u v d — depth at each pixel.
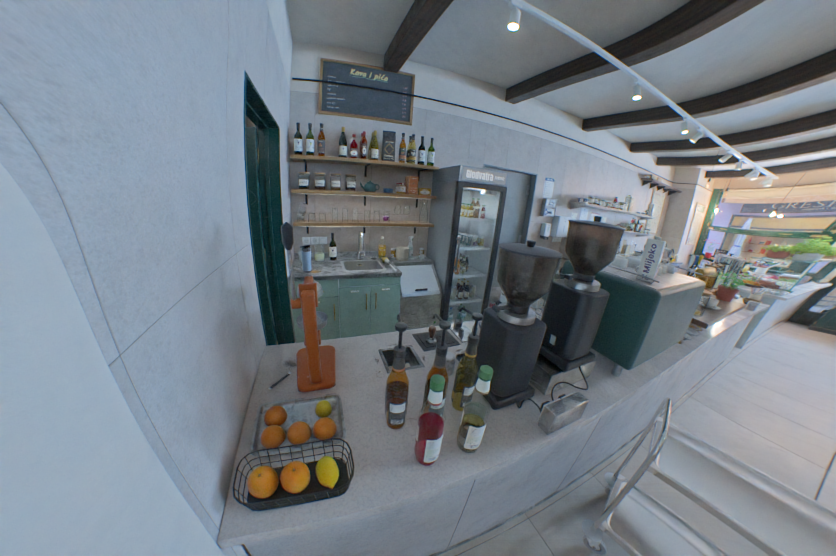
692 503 1.110
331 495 0.516
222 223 0.678
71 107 0.206
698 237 4.992
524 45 1.799
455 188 2.347
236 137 0.767
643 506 0.961
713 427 1.572
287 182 2.147
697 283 1.000
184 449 0.374
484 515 0.909
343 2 1.430
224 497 0.479
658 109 2.276
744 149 2.932
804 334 3.297
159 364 0.349
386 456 0.658
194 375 0.464
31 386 0.173
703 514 1.070
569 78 1.950
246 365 0.823
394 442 0.704
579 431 0.928
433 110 2.562
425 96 2.483
